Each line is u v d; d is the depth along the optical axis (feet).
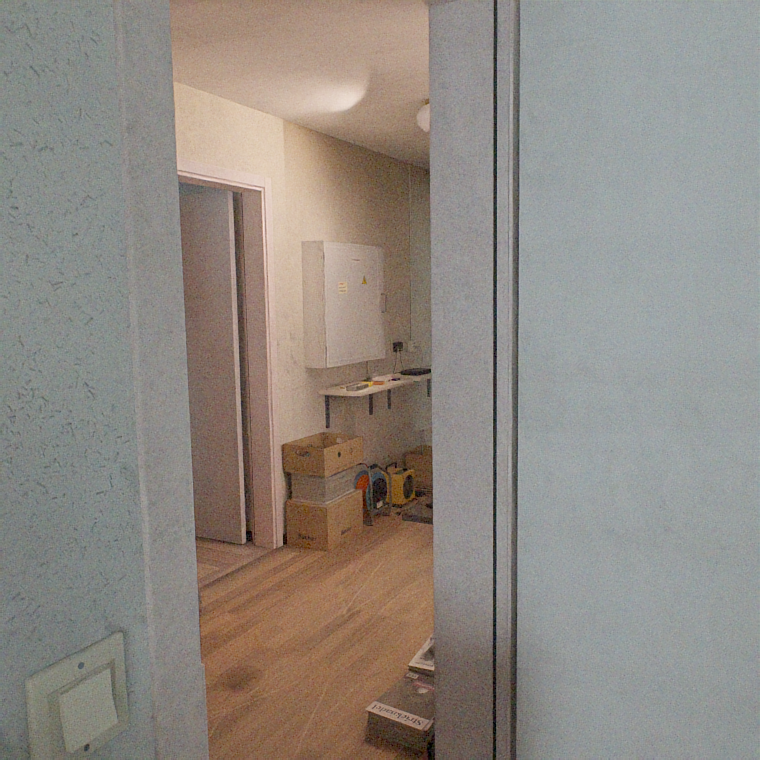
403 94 11.499
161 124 1.970
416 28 8.669
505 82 4.526
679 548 4.158
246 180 12.081
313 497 13.167
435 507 5.047
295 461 13.149
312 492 13.166
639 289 4.110
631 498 4.259
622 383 4.213
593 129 4.138
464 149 4.660
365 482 14.614
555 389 4.410
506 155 4.573
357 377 15.670
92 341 1.830
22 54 1.631
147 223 1.941
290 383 13.489
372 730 7.599
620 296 4.165
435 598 5.127
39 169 1.680
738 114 3.777
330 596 11.101
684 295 3.999
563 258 4.301
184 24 8.417
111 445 1.897
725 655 4.099
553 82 4.218
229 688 8.529
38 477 1.710
